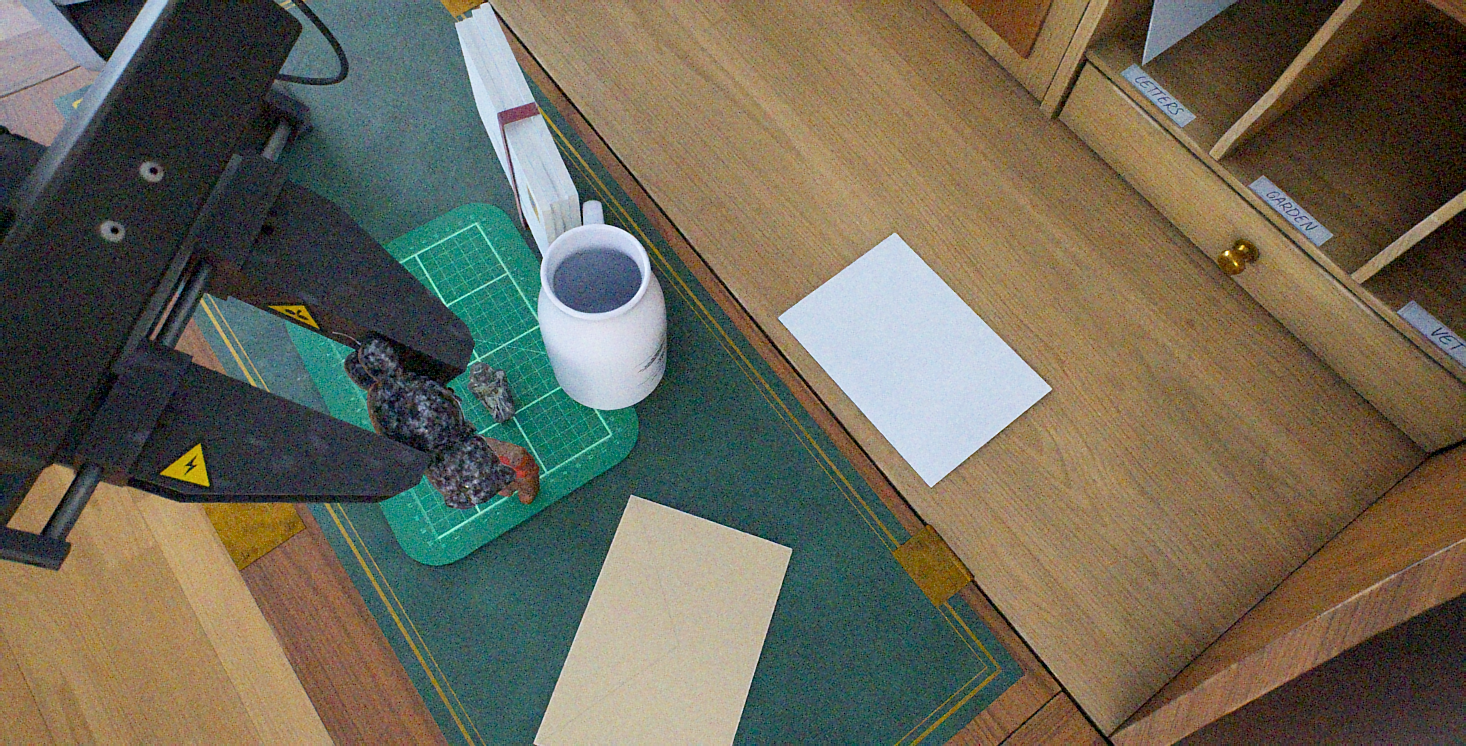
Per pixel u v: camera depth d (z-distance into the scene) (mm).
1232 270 671
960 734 589
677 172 742
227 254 278
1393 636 750
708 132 756
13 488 245
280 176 291
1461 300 616
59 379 201
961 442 657
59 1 597
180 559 1386
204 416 271
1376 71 683
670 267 710
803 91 772
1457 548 466
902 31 795
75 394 203
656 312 595
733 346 685
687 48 787
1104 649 608
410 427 304
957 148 752
